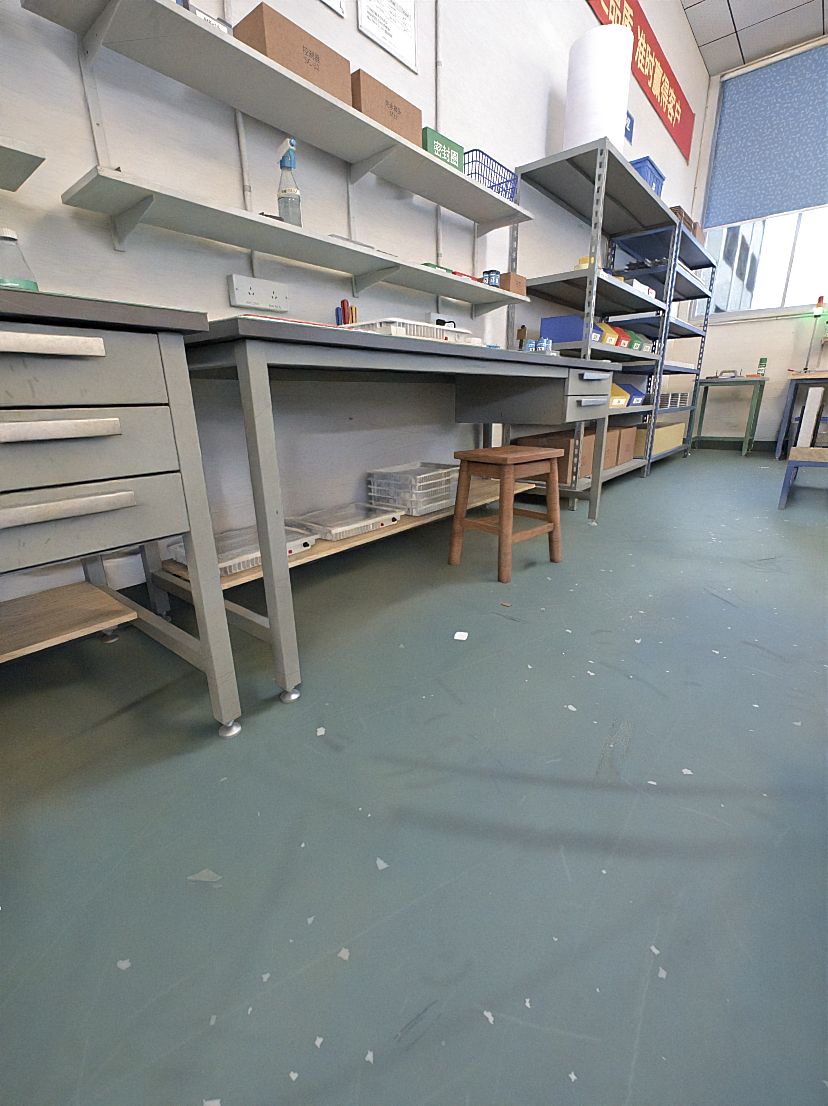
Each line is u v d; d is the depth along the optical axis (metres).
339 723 0.999
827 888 0.649
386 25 1.773
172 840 0.739
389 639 1.343
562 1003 0.532
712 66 4.699
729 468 4.231
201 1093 0.468
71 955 0.588
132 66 1.218
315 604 1.583
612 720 0.992
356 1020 0.521
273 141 1.532
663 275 3.792
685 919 0.614
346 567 1.926
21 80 1.069
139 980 0.561
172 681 1.161
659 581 1.720
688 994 0.538
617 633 1.352
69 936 0.609
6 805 0.810
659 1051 0.492
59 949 0.594
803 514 2.611
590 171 2.585
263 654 1.277
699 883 0.659
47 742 0.959
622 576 1.774
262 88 1.309
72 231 1.185
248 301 1.527
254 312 1.587
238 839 0.739
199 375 1.417
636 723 0.982
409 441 2.309
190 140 1.349
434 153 1.772
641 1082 0.470
